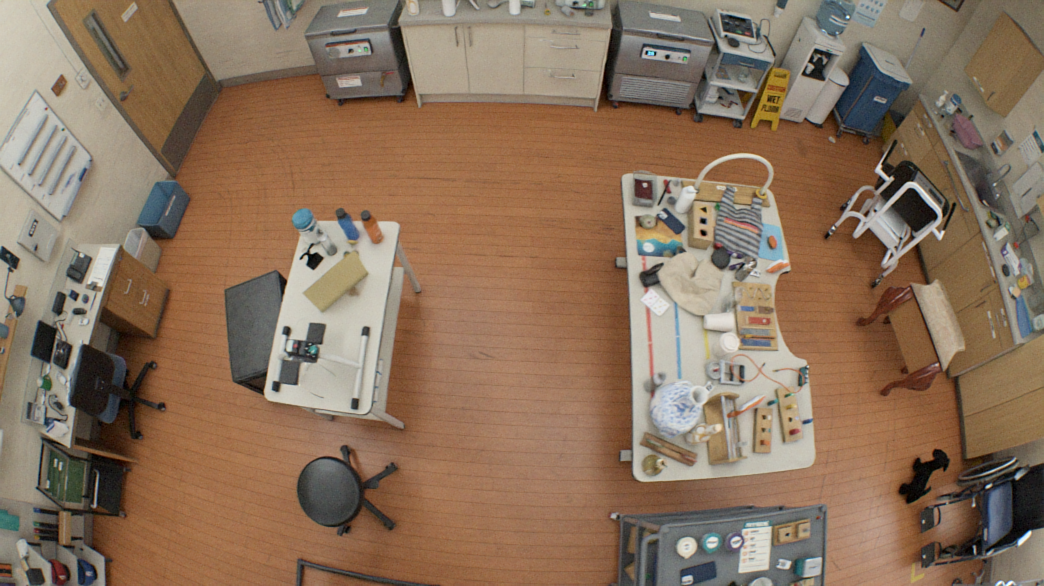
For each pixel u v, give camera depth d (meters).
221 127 3.572
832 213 3.195
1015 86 1.787
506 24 2.810
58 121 1.819
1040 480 1.396
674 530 1.540
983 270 2.185
